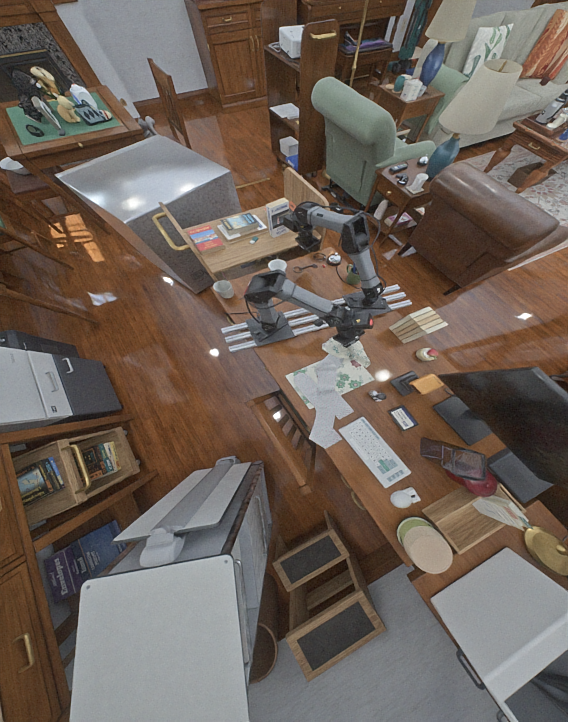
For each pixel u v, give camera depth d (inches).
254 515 37.35
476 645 20.45
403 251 79.57
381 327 38.59
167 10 88.49
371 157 64.10
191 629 21.51
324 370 35.27
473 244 56.38
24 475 36.94
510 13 75.63
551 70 91.06
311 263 43.52
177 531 25.26
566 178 98.86
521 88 92.01
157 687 20.12
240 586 25.67
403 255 81.90
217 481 37.95
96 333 69.01
